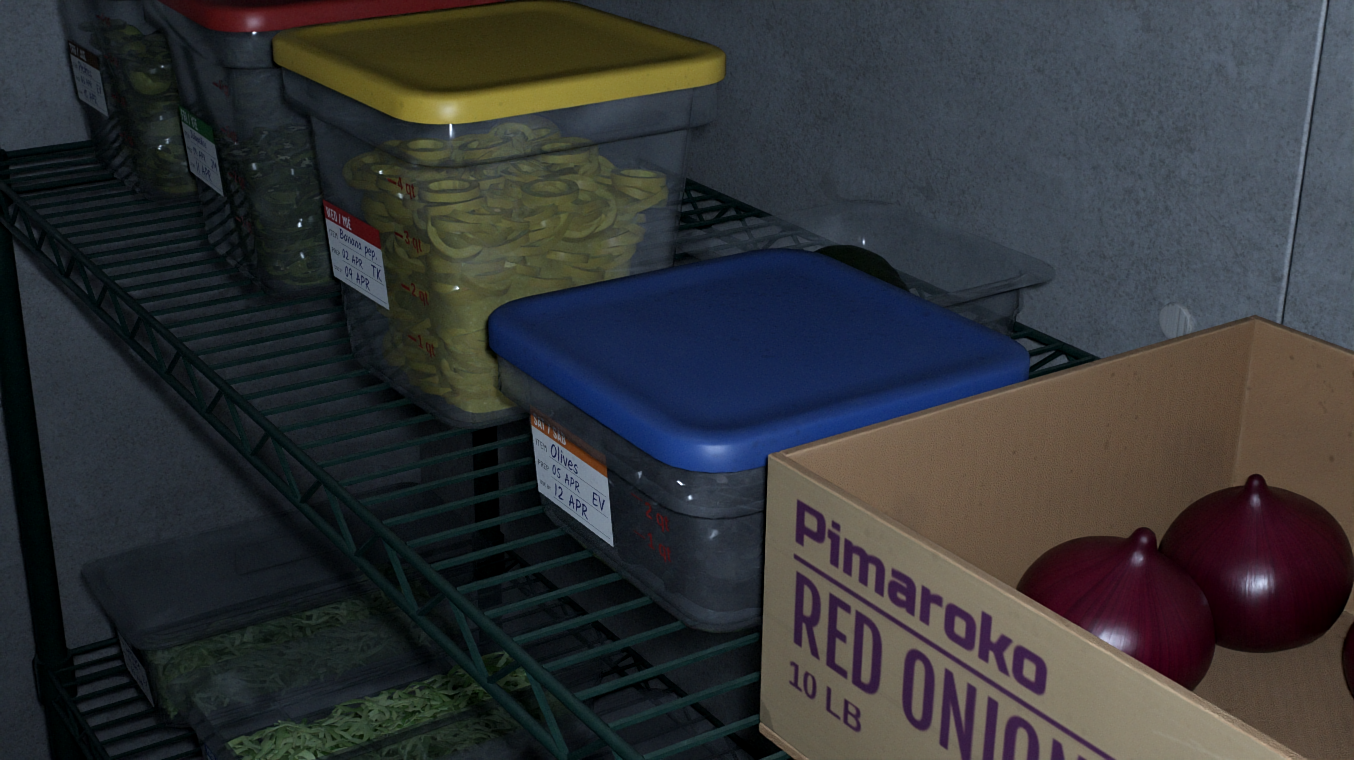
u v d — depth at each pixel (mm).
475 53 973
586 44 996
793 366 805
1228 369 815
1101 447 782
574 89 914
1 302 1507
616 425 764
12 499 1803
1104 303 1112
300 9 1078
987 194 1180
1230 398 822
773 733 716
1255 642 759
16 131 1690
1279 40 966
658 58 966
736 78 1387
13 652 1856
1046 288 1152
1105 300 1111
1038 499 769
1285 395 810
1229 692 746
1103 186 1093
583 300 879
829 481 696
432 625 861
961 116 1185
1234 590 754
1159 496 816
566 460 843
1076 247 1122
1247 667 764
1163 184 1054
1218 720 520
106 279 1209
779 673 704
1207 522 773
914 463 719
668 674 1665
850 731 672
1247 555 755
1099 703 559
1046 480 768
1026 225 1155
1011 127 1149
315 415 1958
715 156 1432
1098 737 562
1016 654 586
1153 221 1066
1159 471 810
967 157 1189
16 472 1566
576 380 787
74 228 1749
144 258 1247
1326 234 966
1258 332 815
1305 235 978
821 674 680
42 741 1906
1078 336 1136
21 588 1839
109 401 1825
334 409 1969
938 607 614
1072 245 1125
